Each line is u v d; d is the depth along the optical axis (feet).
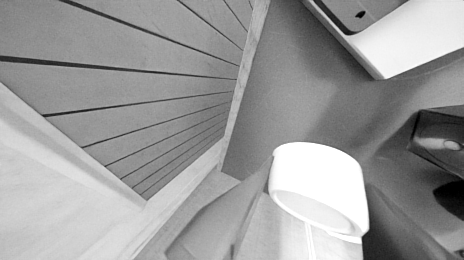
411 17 0.274
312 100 0.505
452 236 0.567
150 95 0.921
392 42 0.305
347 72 0.407
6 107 0.431
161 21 0.749
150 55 0.788
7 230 0.611
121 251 1.142
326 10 0.314
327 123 0.530
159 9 0.710
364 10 0.280
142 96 0.871
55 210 0.751
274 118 0.636
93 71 0.598
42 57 0.463
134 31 0.662
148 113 0.977
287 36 0.424
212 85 1.631
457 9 0.246
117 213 1.237
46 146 0.542
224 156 1.099
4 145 0.490
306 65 0.447
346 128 0.507
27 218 0.655
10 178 0.542
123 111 0.805
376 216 0.178
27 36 0.420
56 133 0.574
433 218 0.559
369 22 0.287
